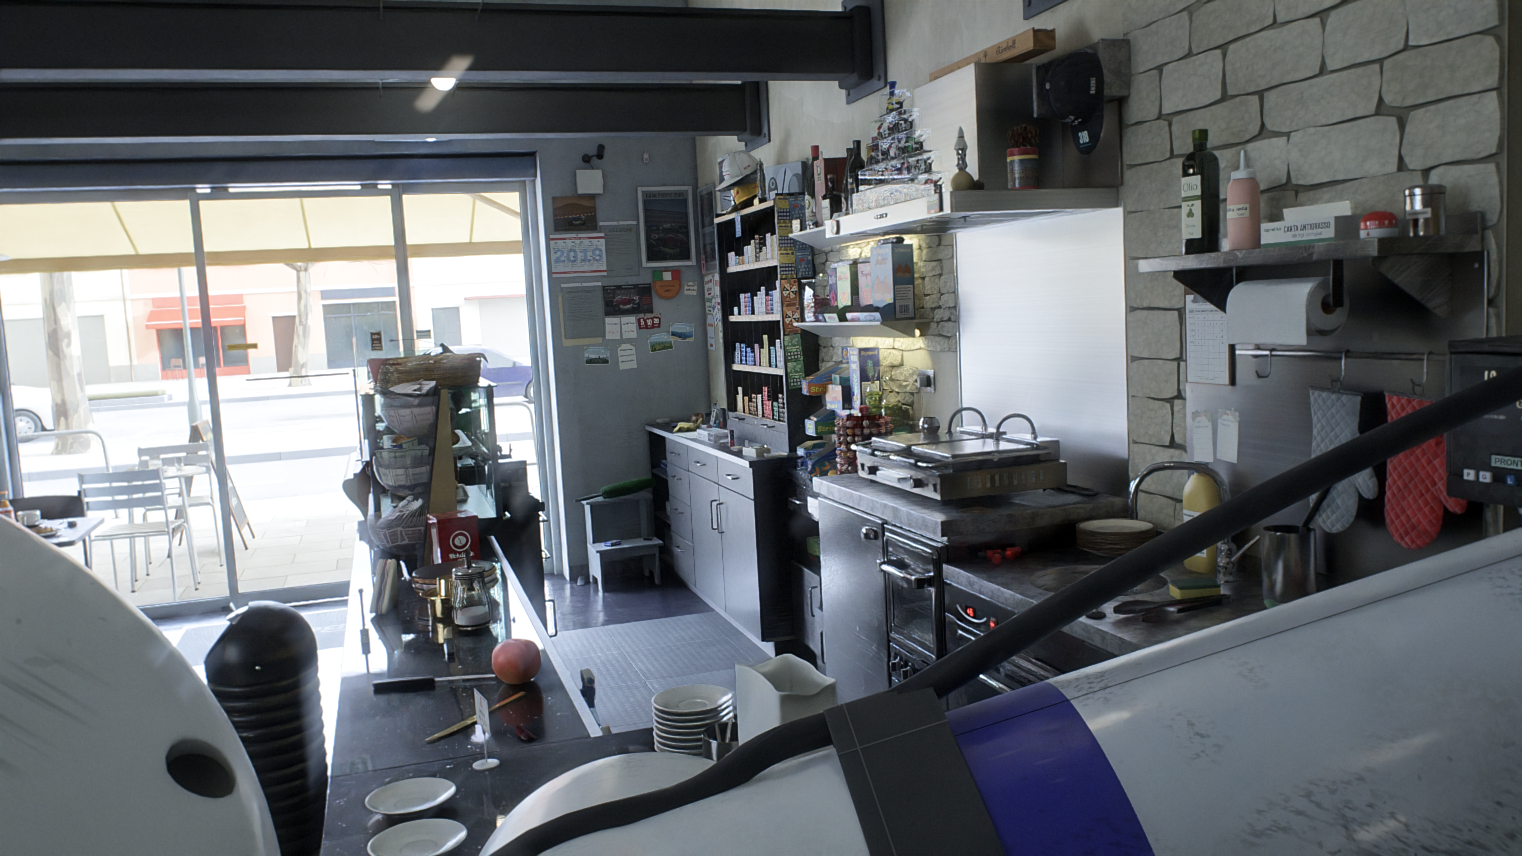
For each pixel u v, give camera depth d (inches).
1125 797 8.91
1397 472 88.34
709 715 64.29
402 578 117.55
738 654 212.84
